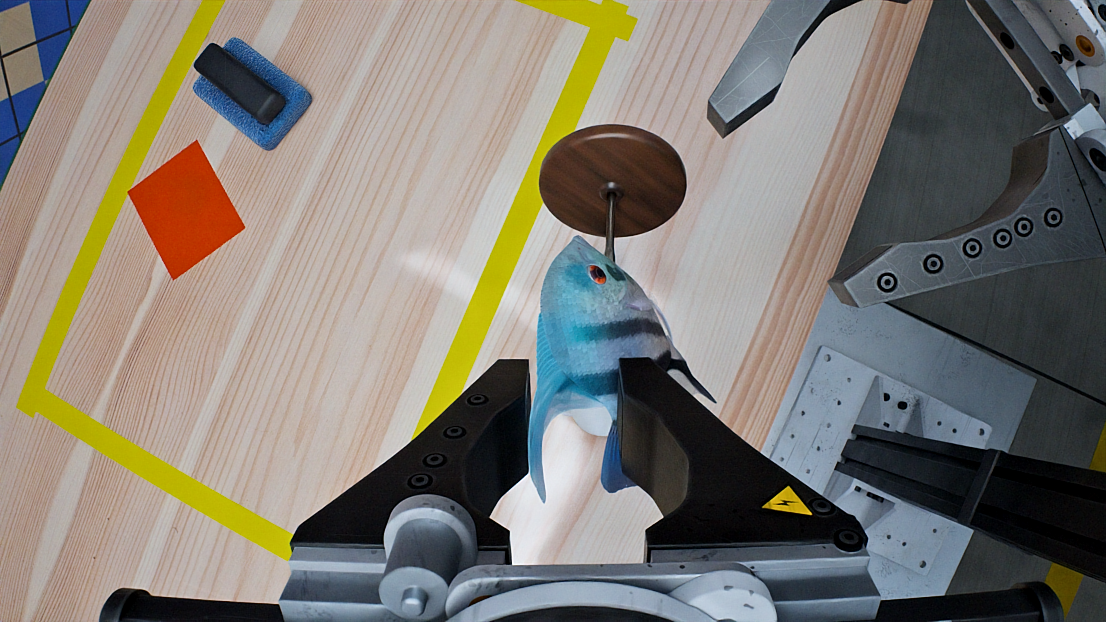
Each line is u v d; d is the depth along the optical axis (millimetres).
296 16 610
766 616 99
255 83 557
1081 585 1210
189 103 610
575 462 564
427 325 580
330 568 123
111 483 588
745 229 569
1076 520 377
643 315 224
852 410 801
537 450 180
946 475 551
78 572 584
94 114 617
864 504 785
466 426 164
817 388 806
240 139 604
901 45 573
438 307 580
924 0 574
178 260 598
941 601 117
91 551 584
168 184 605
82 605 581
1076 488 401
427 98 595
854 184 566
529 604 93
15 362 603
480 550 125
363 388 579
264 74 581
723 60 581
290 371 584
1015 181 196
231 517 578
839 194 566
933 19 1314
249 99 556
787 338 560
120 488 587
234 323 591
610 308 213
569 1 594
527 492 564
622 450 185
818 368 808
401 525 118
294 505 575
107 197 609
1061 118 185
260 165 601
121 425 591
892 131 1303
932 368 808
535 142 586
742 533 126
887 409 793
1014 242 180
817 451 800
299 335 586
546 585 96
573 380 198
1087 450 1230
